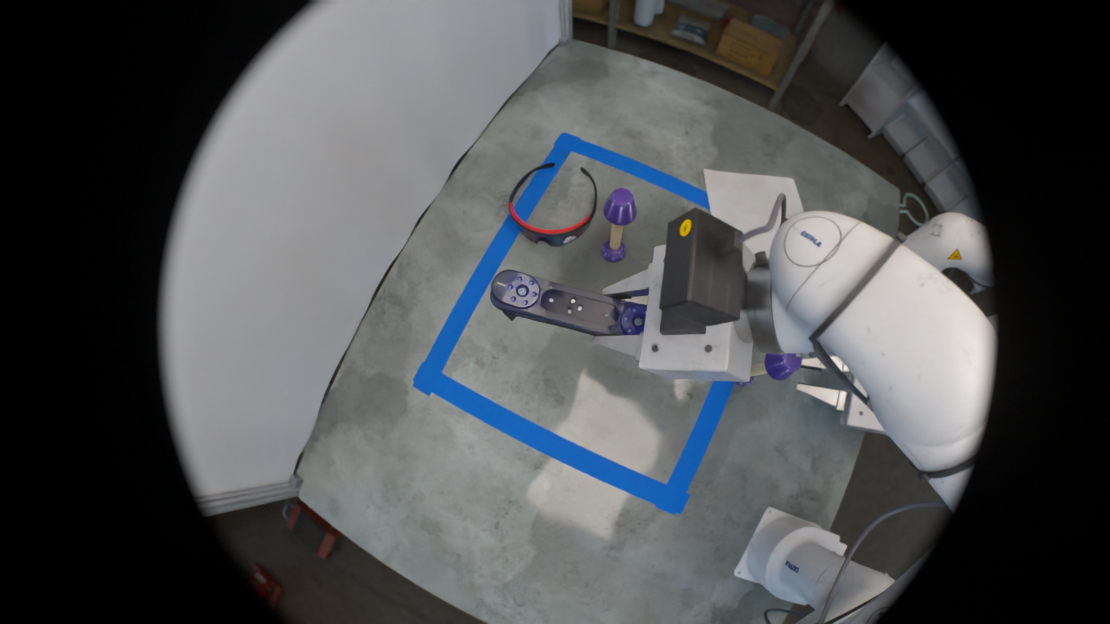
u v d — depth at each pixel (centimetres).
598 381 57.7
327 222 43.5
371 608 118.1
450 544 51.8
